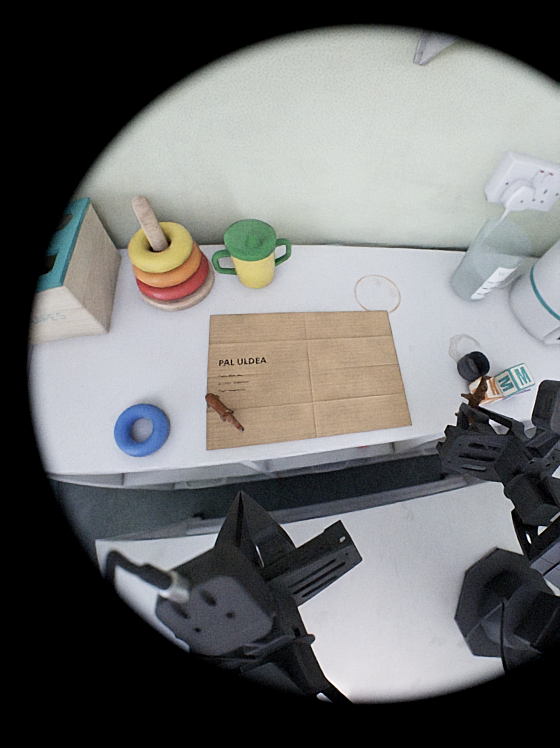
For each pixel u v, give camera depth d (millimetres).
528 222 614
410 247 641
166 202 434
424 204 536
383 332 511
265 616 129
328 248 564
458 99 363
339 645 426
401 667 427
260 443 398
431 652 446
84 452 342
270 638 153
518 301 586
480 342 555
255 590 134
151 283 395
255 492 1023
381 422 447
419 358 512
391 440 455
